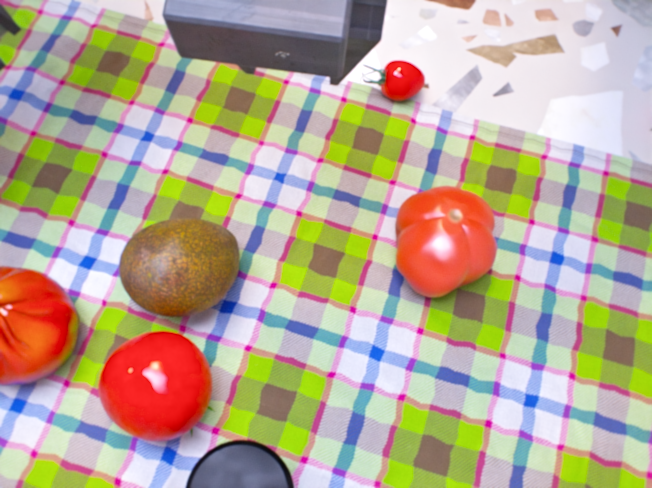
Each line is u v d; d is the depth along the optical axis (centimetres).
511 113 59.4
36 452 47.8
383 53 61.4
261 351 51.0
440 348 51.4
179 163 56.6
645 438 49.4
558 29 63.0
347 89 59.8
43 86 58.6
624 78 61.2
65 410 48.9
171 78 59.7
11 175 55.8
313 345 51.3
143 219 54.6
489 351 51.5
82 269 53.0
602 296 53.3
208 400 45.5
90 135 57.4
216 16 23.9
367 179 56.6
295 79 60.0
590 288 53.5
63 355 47.2
